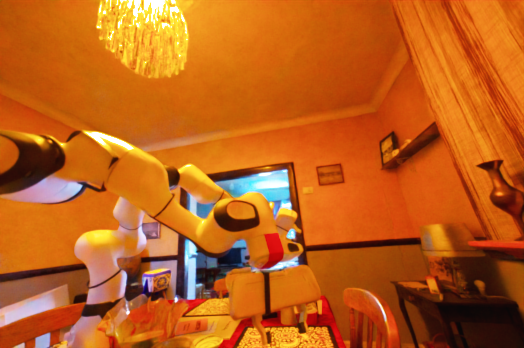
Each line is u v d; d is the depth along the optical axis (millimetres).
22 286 1863
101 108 2279
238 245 5981
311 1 1418
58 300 1695
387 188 2270
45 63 1735
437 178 1665
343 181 2396
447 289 1406
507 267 829
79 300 2160
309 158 2582
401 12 1251
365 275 2088
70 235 2257
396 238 2123
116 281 759
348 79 2137
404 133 2032
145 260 2606
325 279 2149
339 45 1752
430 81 1077
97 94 2081
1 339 764
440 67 1005
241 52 1744
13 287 1811
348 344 1942
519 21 687
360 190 2343
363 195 2320
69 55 1676
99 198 2631
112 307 728
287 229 847
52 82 1917
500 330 1354
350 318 869
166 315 1003
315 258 2228
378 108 2511
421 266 2001
